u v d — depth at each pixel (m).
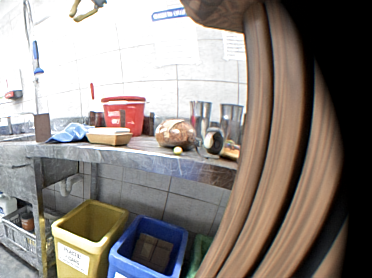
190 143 0.329
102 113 0.836
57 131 1.246
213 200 0.583
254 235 0.059
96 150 0.444
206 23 0.058
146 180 0.874
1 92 1.566
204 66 0.397
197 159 0.272
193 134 0.319
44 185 0.906
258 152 0.057
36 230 0.874
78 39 0.802
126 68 0.696
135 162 0.369
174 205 0.775
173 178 0.738
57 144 0.590
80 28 0.751
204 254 0.543
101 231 1.043
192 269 0.426
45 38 0.957
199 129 0.455
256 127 0.054
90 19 0.676
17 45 1.162
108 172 1.064
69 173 1.018
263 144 0.051
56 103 1.162
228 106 0.320
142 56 0.599
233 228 0.086
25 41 1.088
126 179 0.978
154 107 0.683
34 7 0.865
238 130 0.326
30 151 0.658
